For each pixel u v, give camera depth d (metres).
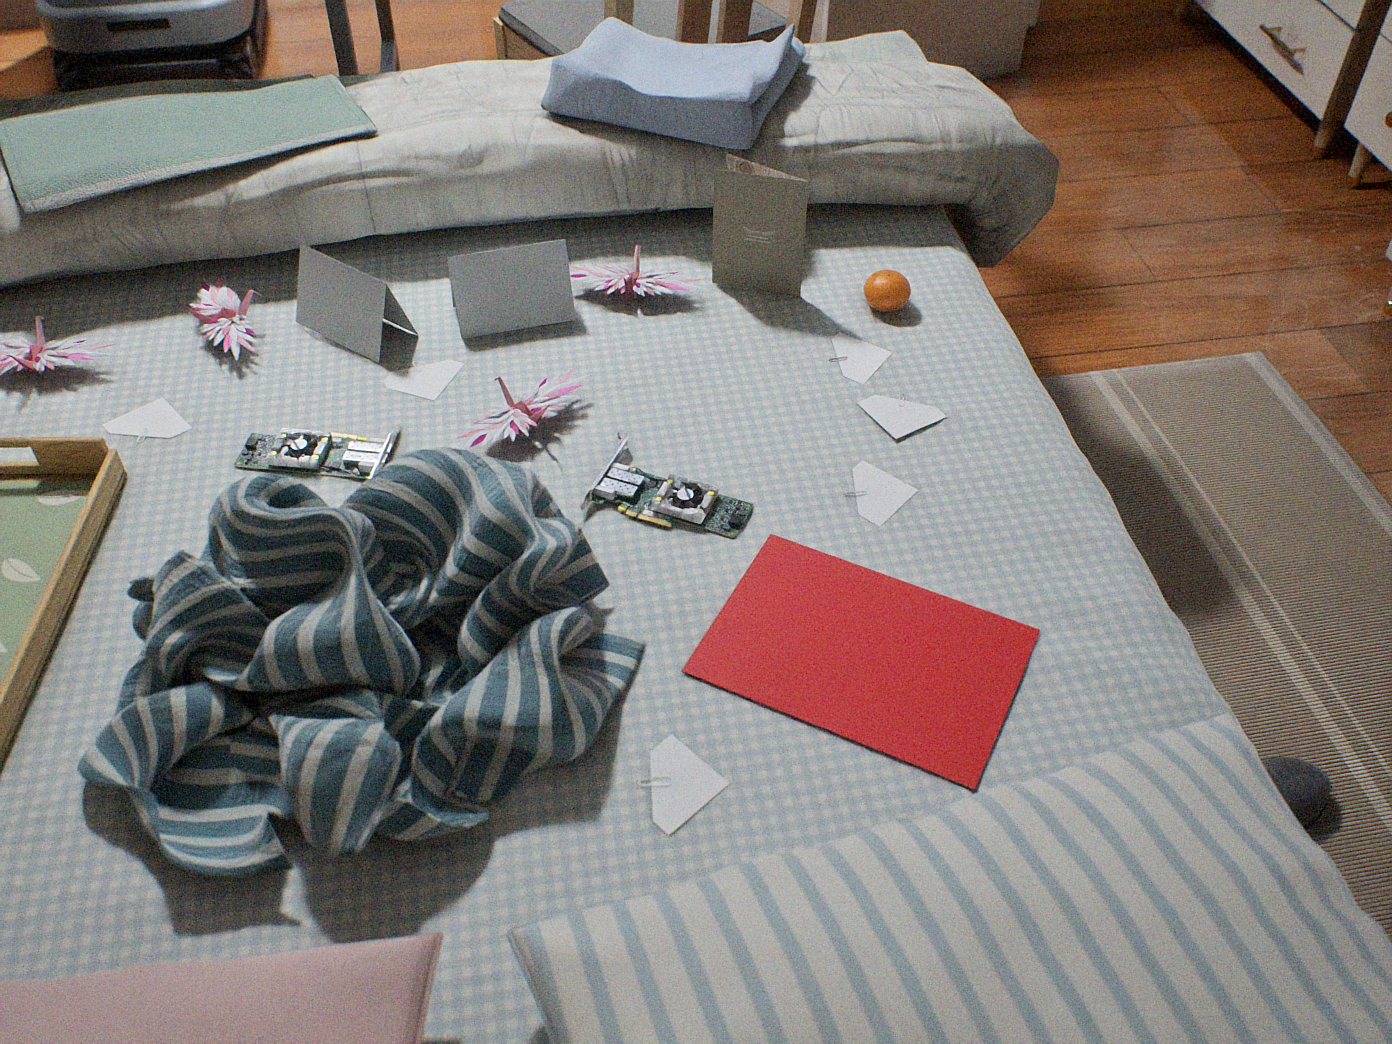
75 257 1.664
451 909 1.091
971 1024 0.887
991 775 1.187
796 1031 0.885
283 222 1.701
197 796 1.152
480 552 1.221
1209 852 0.995
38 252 1.633
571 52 1.772
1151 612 1.325
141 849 1.129
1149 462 2.264
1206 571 2.081
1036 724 1.228
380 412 1.541
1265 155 3.032
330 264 1.601
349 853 1.052
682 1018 0.912
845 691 1.249
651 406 1.555
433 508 1.252
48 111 1.846
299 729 1.095
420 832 1.101
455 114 1.778
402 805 1.085
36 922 1.078
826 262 1.775
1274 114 3.173
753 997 0.910
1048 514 1.428
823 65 1.933
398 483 1.238
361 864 1.120
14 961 1.057
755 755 1.201
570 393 1.571
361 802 1.065
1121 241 2.772
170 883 1.104
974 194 1.840
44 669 1.270
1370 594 2.048
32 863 1.118
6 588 1.329
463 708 1.142
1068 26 3.518
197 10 3.036
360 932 1.074
